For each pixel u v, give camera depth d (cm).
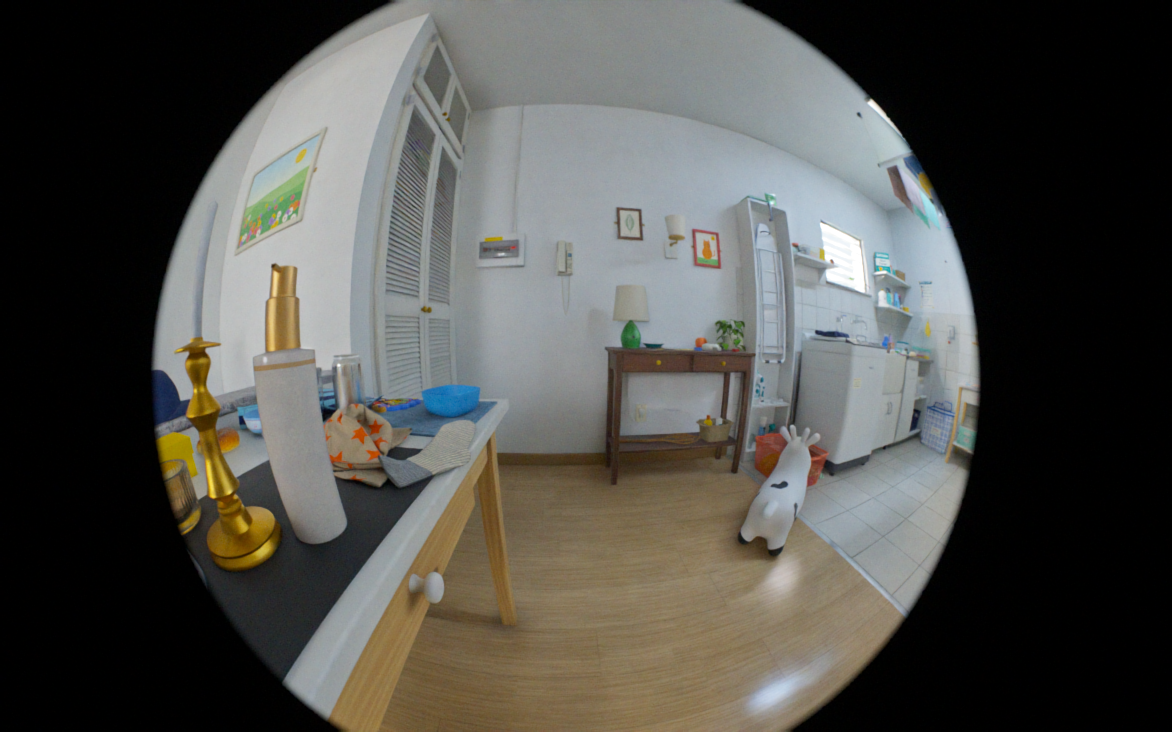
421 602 23.0
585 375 196.6
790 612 61.7
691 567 99.3
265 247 74.1
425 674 49.6
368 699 9.1
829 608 54.6
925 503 73.4
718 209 179.3
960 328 93.1
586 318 191.0
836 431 145.2
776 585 77.1
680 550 111.0
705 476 177.6
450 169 146.2
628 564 105.9
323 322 80.8
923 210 68.1
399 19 50.8
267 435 13.5
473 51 97.2
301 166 68.4
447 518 34.2
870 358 131.1
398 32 56.2
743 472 176.5
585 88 144.4
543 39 93.6
